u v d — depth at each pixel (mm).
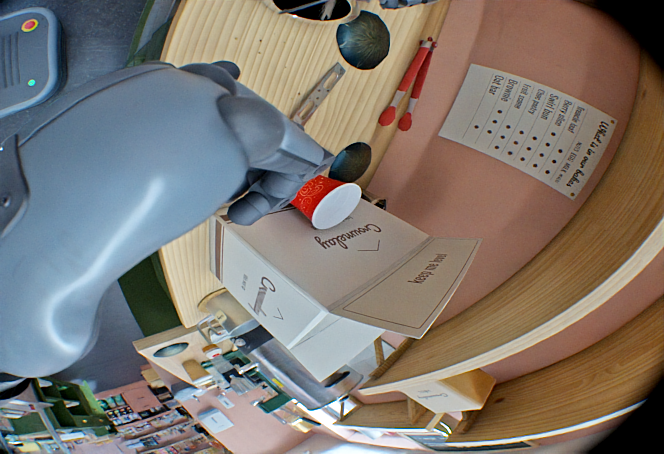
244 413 1913
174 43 120
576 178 217
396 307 174
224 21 123
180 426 2337
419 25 225
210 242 334
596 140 163
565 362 216
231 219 100
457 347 279
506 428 162
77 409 1047
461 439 216
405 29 223
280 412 2019
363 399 818
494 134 303
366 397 796
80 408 1083
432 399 328
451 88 322
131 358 2094
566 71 143
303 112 268
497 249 365
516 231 330
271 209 101
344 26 177
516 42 175
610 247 109
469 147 351
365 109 331
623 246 88
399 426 426
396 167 477
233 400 2069
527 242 316
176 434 2203
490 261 379
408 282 215
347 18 129
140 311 543
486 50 228
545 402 156
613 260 95
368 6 163
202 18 110
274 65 192
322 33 180
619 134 123
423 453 554
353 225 332
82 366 1530
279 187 92
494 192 345
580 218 208
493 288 381
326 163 85
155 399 2563
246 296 308
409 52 272
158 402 2524
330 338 320
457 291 445
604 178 168
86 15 256
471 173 367
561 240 238
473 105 306
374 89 305
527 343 156
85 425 820
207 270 385
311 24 164
